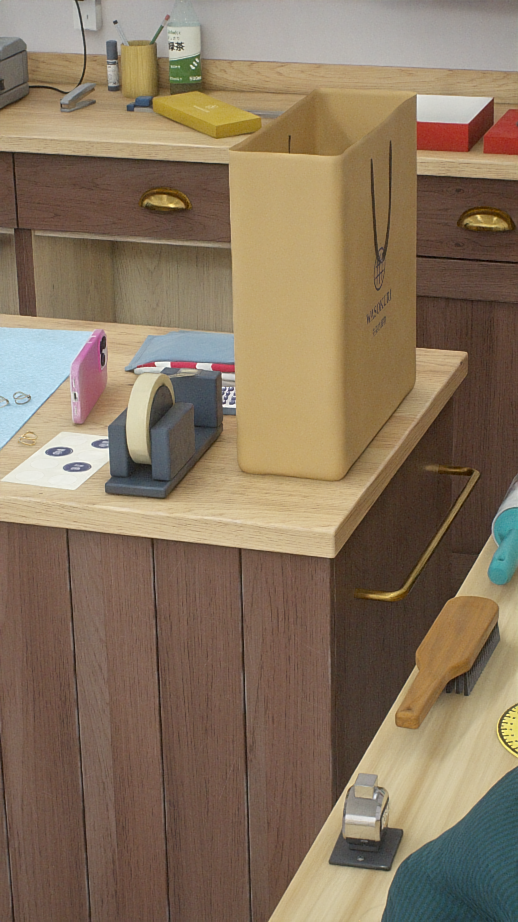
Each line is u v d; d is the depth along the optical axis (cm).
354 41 418.1
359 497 231.1
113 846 247.7
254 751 237.0
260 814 239.7
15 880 254.0
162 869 246.6
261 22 422.7
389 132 239.9
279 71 423.4
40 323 290.1
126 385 266.0
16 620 240.8
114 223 398.7
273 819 239.4
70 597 237.7
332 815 179.6
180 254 441.7
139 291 447.7
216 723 237.3
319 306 227.9
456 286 381.9
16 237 408.4
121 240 403.0
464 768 186.4
